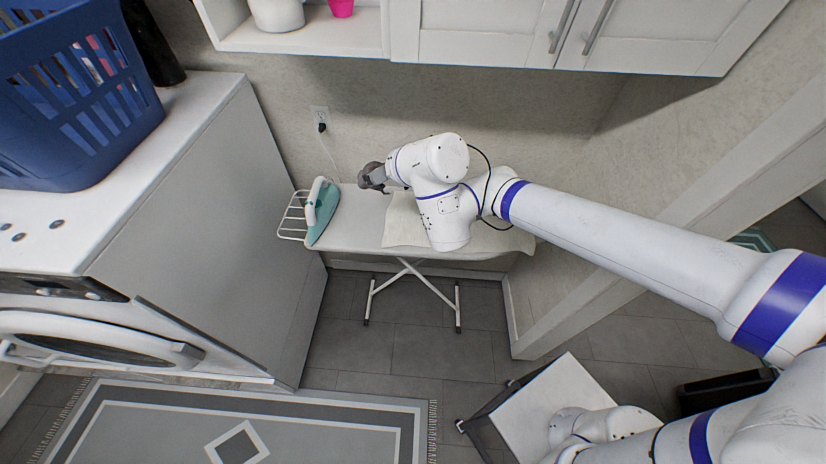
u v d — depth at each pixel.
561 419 0.863
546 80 0.920
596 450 0.503
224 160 0.850
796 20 0.494
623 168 0.889
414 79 0.950
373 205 1.206
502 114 1.024
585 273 1.047
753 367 1.666
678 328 1.798
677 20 0.527
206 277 0.810
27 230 0.537
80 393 1.549
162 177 0.649
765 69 0.534
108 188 0.605
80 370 1.319
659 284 0.390
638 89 0.849
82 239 0.527
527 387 0.959
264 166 1.071
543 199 0.537
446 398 1.554
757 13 0.504
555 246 1.284
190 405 1.517
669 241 0.383
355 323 1.795
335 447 1.417
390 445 1.424
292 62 0.936
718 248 0.352
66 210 0.568
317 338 1.737
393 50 0.597
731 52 0.554
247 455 1.394
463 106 1.011
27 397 1.535
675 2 0.507
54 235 0.531
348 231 1.123
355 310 1.845
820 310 0.272
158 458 1.384
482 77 0.928
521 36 0.559
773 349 0.300
